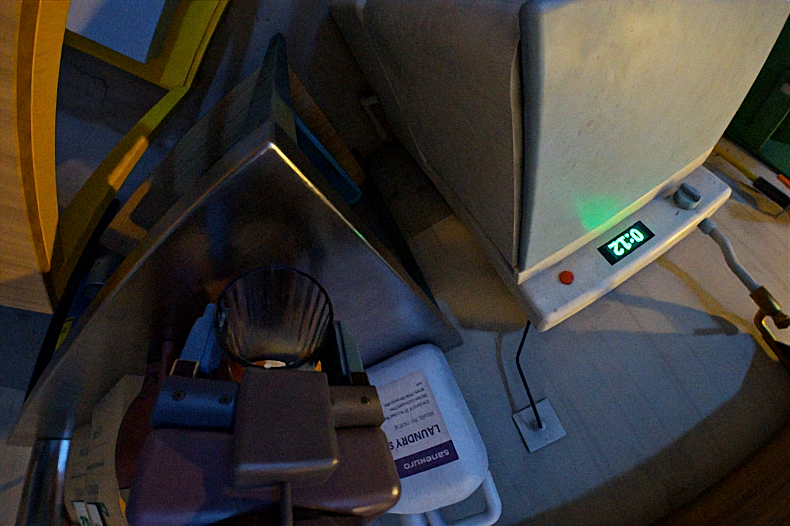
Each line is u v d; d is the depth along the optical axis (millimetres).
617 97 156
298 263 156
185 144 557
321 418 74
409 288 234
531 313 418
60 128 497
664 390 334
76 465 218
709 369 307
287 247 142
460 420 314
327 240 149
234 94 521
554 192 230
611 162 224
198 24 423
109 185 252
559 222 285
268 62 309
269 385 77
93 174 240
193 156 588
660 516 246
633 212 375
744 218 359
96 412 204
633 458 311
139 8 301
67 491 198
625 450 324
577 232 333
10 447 474
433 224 728
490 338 525
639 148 222
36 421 202
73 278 511
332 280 182
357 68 754
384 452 90
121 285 115
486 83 174
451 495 268
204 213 106
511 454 405
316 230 140
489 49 150
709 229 329
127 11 295
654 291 412
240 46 588
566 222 292
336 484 73
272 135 99
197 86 619
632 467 305
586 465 342
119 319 133
